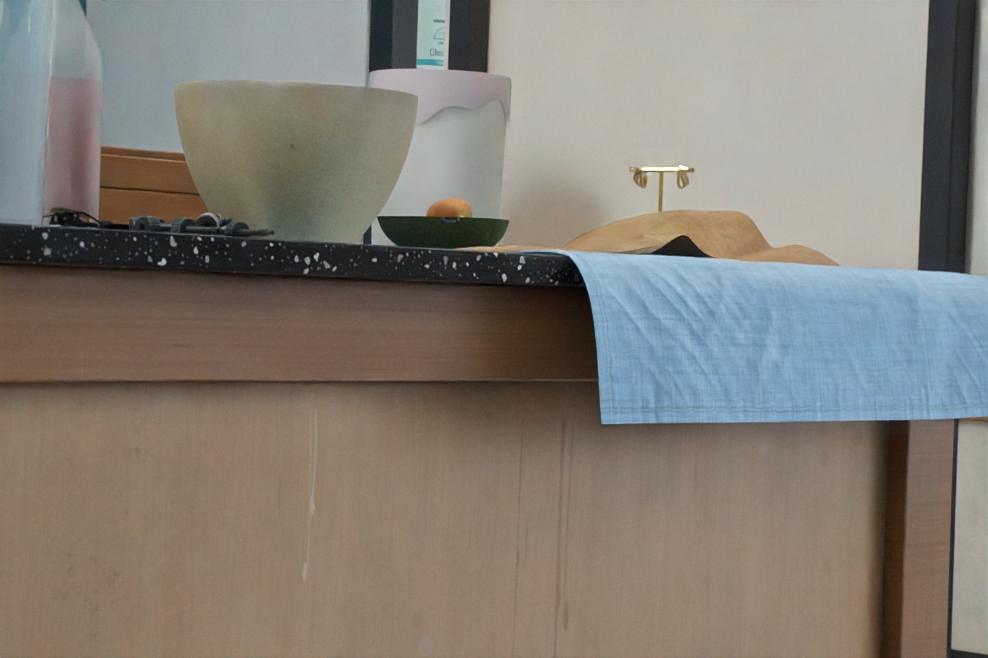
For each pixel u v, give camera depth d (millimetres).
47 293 1289
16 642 1305
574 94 2341
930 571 1916
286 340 1413
